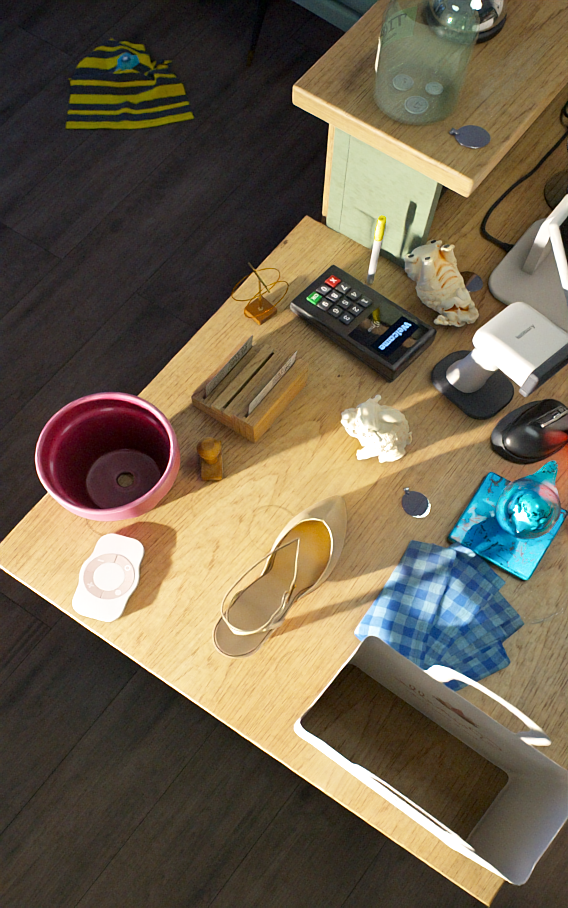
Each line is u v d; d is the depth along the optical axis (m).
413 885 1.598
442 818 0.936
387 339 1.084
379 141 0.955
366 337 1.087
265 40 2.252
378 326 1.093
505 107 0.957
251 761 1.665
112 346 1.953
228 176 2.110
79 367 1.934
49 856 1.604
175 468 0.942
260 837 1.621
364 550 1.032
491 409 1.083
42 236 2.045
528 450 1.049
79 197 2.082
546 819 0.748
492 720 0.738
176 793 1.644
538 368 0.907
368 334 1.089
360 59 0.975
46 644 1.731
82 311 1.981
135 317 1.978
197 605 1.007
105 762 1.660
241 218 2.071
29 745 1.667
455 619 0.990
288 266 1.160
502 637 0.987
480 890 0.913
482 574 1.017
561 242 0.893
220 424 1.082
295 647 0.993
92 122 2.153
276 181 2.108
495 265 1.166
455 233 1.181
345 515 1.018
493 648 0.983
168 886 1.591
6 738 1.671
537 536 0.909
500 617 0.994
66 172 2.106
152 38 2.248
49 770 1.653
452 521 1.046
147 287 2.004
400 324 1.092
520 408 1.092
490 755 0.919
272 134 2.154
